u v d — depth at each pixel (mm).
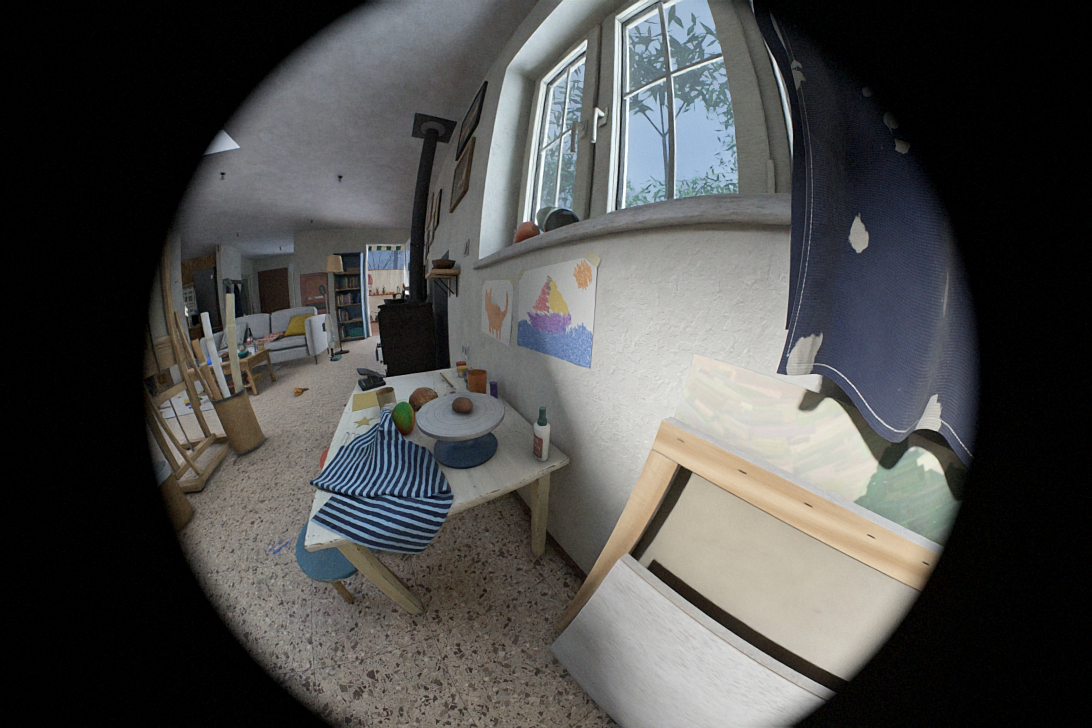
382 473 349
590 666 238
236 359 526
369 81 438
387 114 794
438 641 312
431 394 623
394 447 394
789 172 179
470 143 811
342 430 439
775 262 159
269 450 675
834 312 98
